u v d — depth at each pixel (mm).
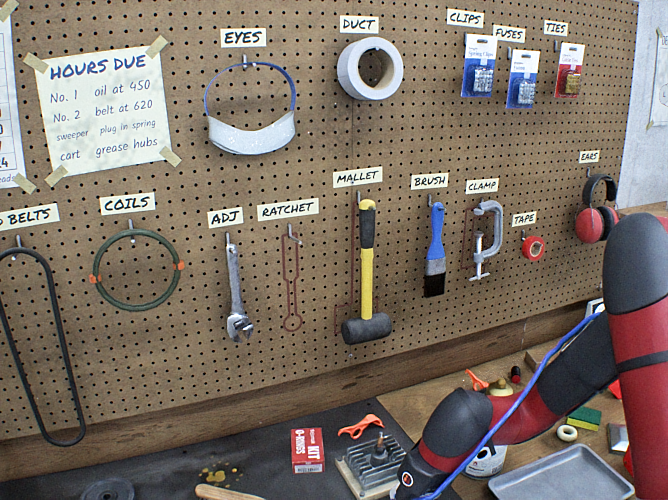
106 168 849
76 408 912
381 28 970
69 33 752
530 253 1264
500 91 1133
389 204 1110
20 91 749
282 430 1189
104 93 807
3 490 944
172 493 988
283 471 1062
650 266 493
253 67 897
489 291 1325
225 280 1012
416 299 1229
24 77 745
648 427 450
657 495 425
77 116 800
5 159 771
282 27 893
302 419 1228
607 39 1222
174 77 847
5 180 782
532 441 1131
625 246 524
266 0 865
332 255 1093
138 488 994
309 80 948
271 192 991
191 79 860
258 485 1021
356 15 941
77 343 925
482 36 997
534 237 1260
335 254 1096
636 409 469
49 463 998
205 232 963
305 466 1050
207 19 836
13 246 821
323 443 1147
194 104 877
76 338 921
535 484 999
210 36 848
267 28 883
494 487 994
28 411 923
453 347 1370
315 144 996
